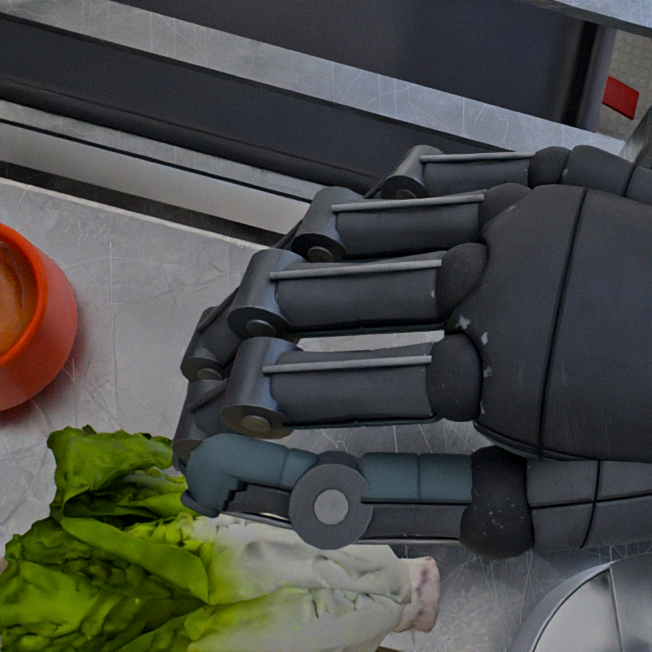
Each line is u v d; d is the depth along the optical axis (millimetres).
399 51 943
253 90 914
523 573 545
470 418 325
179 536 452
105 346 546
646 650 493
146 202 1010
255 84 697
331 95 705
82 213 563
